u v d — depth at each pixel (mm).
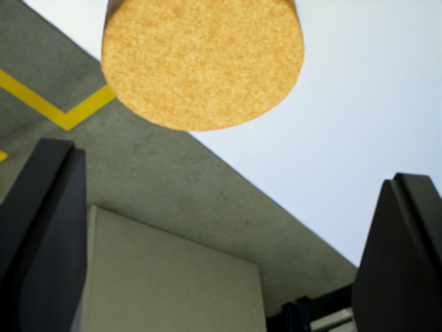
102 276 1623
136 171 1654
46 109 1460
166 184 1705
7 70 1364
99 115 1488
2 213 81
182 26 223
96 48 260
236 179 1711
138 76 241
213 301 1829
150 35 226
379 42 268
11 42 1308
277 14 222
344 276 2161
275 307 2299
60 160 95
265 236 1936
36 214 83
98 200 1737
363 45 269
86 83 1409
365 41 267
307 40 265
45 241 81
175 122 263
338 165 330
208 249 1946
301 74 279
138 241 1776
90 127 1517
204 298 1812
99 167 1631
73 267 103
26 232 79
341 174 336
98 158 1604
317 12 254
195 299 1787
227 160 320
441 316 76
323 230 376
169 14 219
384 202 103
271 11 221
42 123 1495
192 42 229
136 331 1591
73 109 1466
